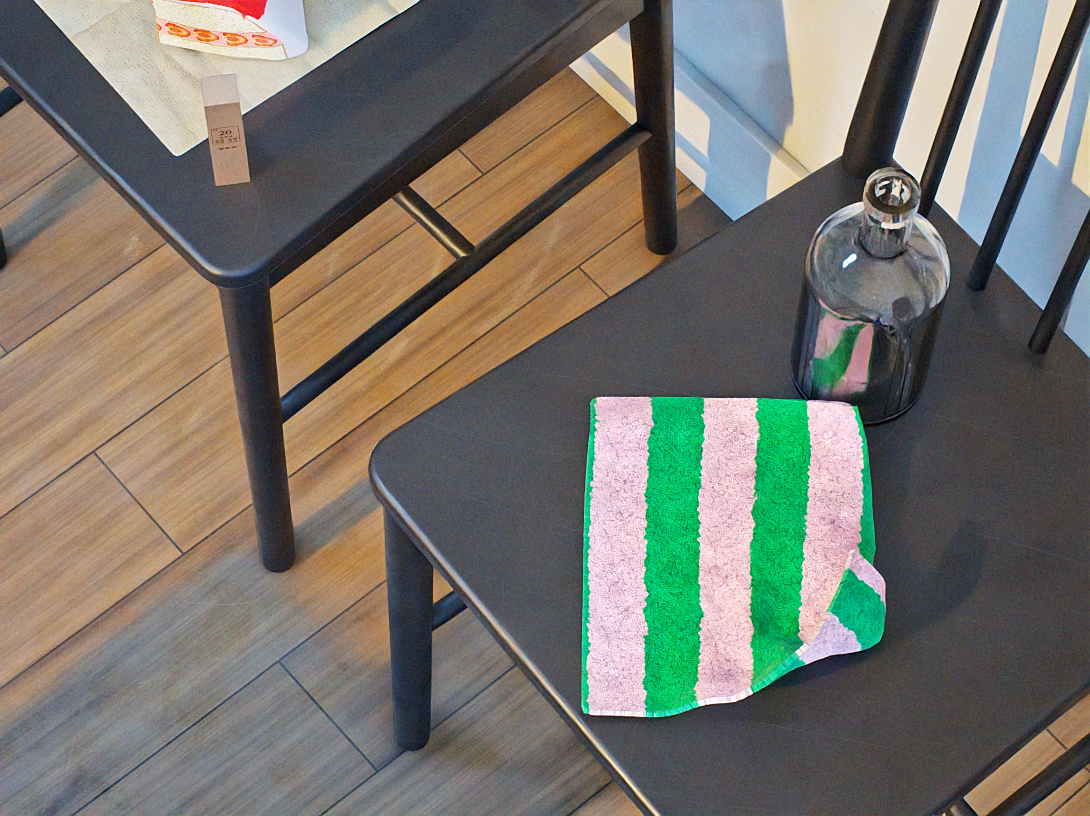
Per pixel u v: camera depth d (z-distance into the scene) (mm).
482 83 2066
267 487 2258
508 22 2092
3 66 2073
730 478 1906
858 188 2024
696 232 2547
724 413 1928
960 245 2002
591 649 1846
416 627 2108
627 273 2525
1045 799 2287
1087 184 2076
